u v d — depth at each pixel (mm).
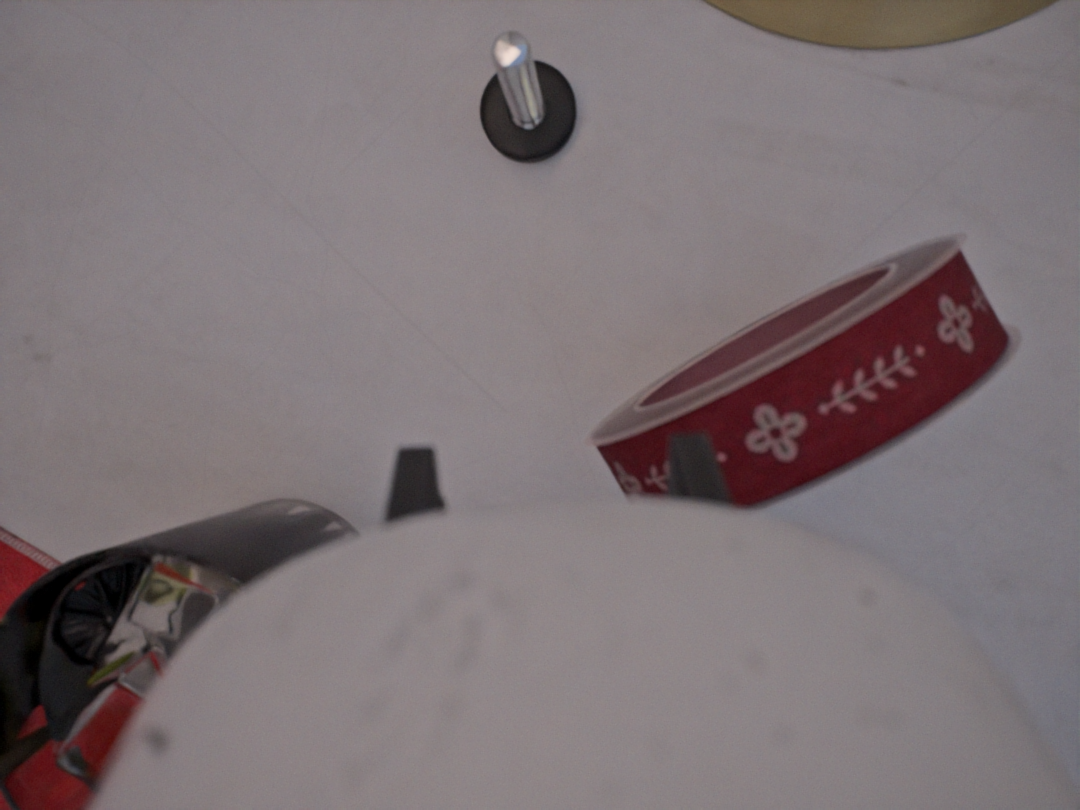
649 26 253
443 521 61
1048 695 264
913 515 262
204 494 277
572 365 264
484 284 264
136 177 268
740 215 256
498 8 255
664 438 175
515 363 266
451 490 271
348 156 263
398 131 261
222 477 276
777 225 256
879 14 240
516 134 249
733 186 256
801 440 162
